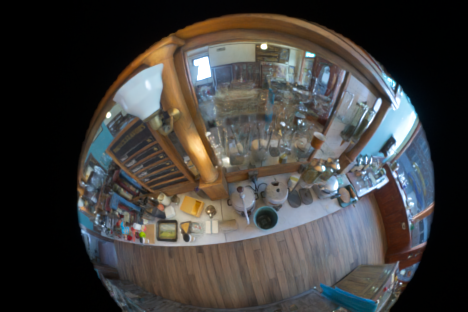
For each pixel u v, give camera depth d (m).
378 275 0.474
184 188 0.861
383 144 0.821
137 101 0.068
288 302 0.990
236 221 0.824
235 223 0.798
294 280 1.270
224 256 1.457
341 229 1.613
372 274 0.614
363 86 0.198
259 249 1.523
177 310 0.640
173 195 0.847
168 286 1.043
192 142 0.400
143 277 0.952
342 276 1.175
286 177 1.010
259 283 1.268
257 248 1.530
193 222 0.806
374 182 1.026
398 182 1.061
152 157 0.456
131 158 0.357
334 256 1.394
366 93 0.236
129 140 0.273
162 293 0.911
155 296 0.757
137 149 0.347
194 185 0.864
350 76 0.179
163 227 0.758
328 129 0.584
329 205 0.883
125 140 0.252
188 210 0.800
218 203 0.888
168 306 0.644
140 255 1.201
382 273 0.429
